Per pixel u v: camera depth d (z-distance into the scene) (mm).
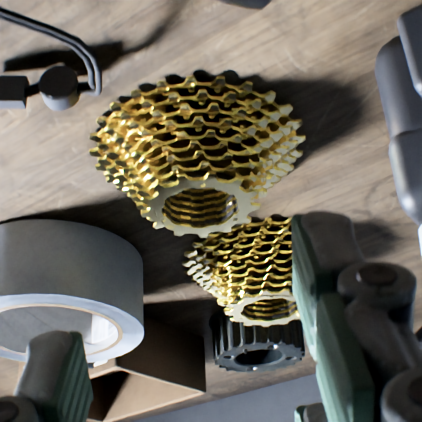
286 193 392
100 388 613
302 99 325
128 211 399
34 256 385
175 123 312
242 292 422
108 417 597
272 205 401
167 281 475
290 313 446
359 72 311
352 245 151
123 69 302
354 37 292
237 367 539
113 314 401
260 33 288
